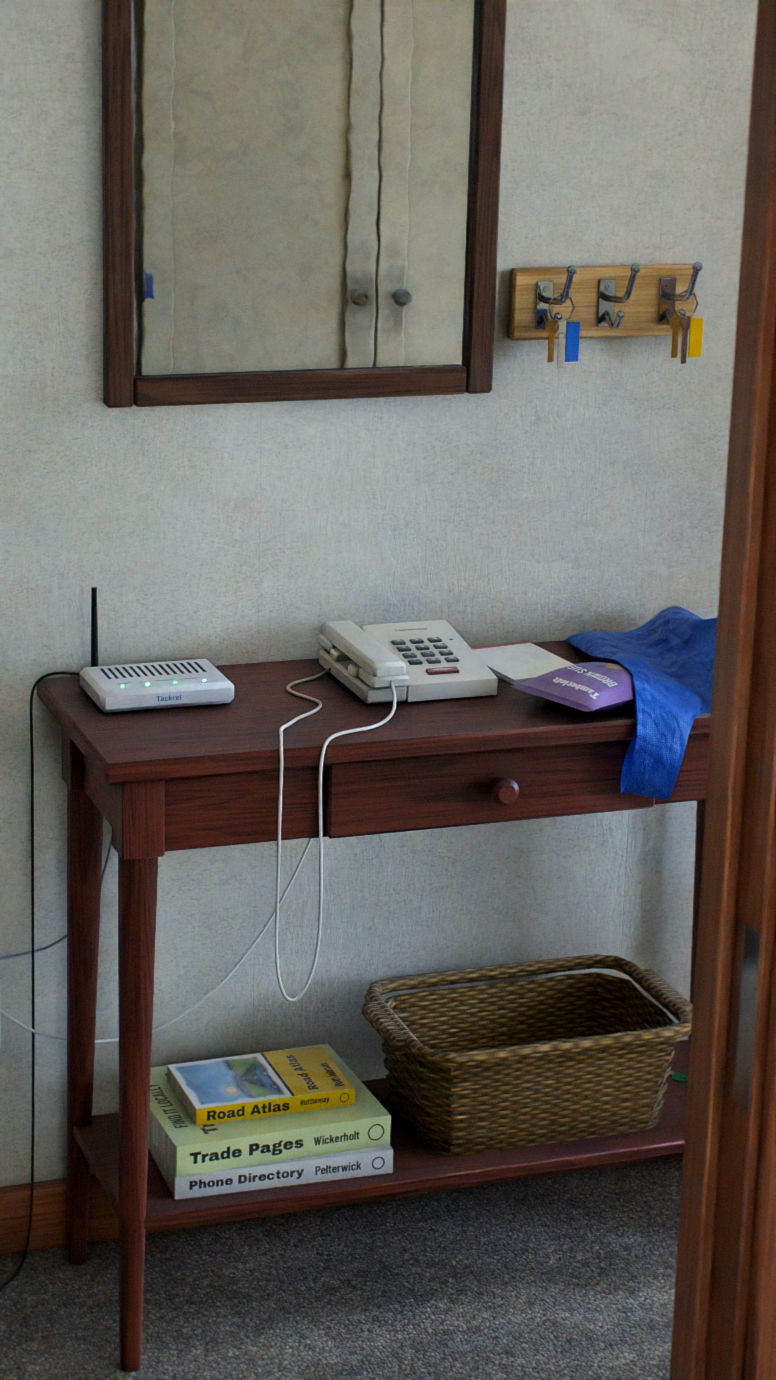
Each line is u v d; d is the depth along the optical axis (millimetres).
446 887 3632
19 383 3242
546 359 3465
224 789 3119
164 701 3207
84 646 3362
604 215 3437
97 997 3503
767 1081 1918
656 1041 3422
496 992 3607
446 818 3207
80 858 3345
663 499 3579
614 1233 3643
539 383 3472
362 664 3267
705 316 3525
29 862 3418
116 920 3481
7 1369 3276
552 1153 3420
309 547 3427
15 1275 3484
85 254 3225
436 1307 3443
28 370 3241
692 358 3535
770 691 1853
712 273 3511
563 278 3423
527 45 3339
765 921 1889
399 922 3622
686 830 3734
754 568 1854
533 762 3226
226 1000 3567
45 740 3380
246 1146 3287
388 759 3136
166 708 3225
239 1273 3512
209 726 3162
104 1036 3522
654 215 3460
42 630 3338
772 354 1815
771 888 1882
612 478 3545
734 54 3436
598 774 3261
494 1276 3523
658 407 3539
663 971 3786
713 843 1928
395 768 3166
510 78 3344
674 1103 3570
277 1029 3605
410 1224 3652
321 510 3419
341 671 3323
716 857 1925
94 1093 3540
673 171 3452
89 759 3090
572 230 3428
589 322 3452
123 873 3102
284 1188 3310
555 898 3694
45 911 3444
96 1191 3564
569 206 3417
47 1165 3546
